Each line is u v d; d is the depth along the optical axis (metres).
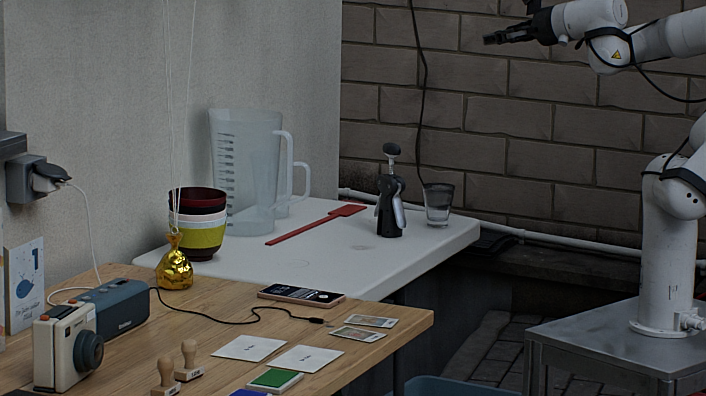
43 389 2.782
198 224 3.559
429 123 6.217
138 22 3.583
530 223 6.137
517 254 5.889
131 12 3.555
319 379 2.869
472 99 6.134
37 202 3.333
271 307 3.238
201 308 3.230
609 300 5.754
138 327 3.118
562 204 6.076
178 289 3.339
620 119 5.933
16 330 3.066
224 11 3.901
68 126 3.398
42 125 3.319
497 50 6.062
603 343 3.163
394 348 3.098
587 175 6.019
